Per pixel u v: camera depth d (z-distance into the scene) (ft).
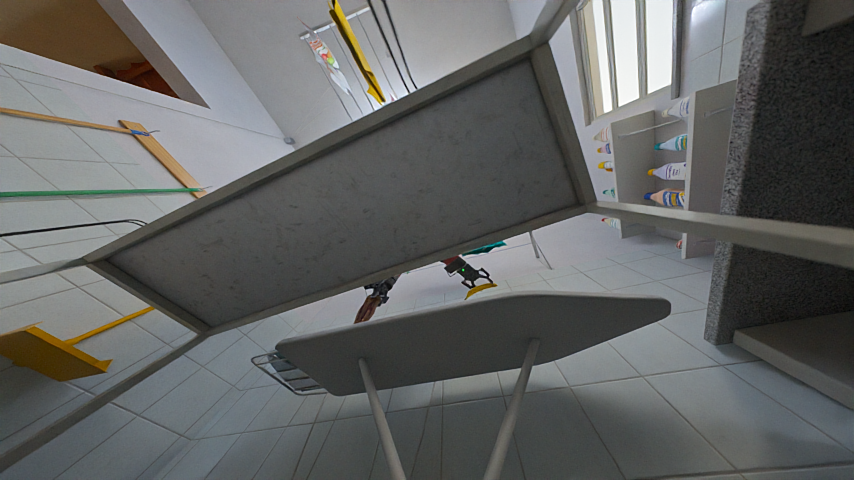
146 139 3.376
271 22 5.586
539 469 1.492
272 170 1.330
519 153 1.336
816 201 1.288
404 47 5.776
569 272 3.717
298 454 2.059
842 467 1.165
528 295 1.667
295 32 5.669
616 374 1.936
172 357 1.788
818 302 1.647
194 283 1.859
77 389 2.076
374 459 1.837
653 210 0.979
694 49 2.479
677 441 1.433
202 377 2.892
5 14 4.677
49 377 1.942
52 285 2.179
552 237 5.458
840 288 1.583
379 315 4.160
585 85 4.329
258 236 1.636
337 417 2.318
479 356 2.007
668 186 3.471
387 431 1.330
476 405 2.025
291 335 4.286
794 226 0.591
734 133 1.189
